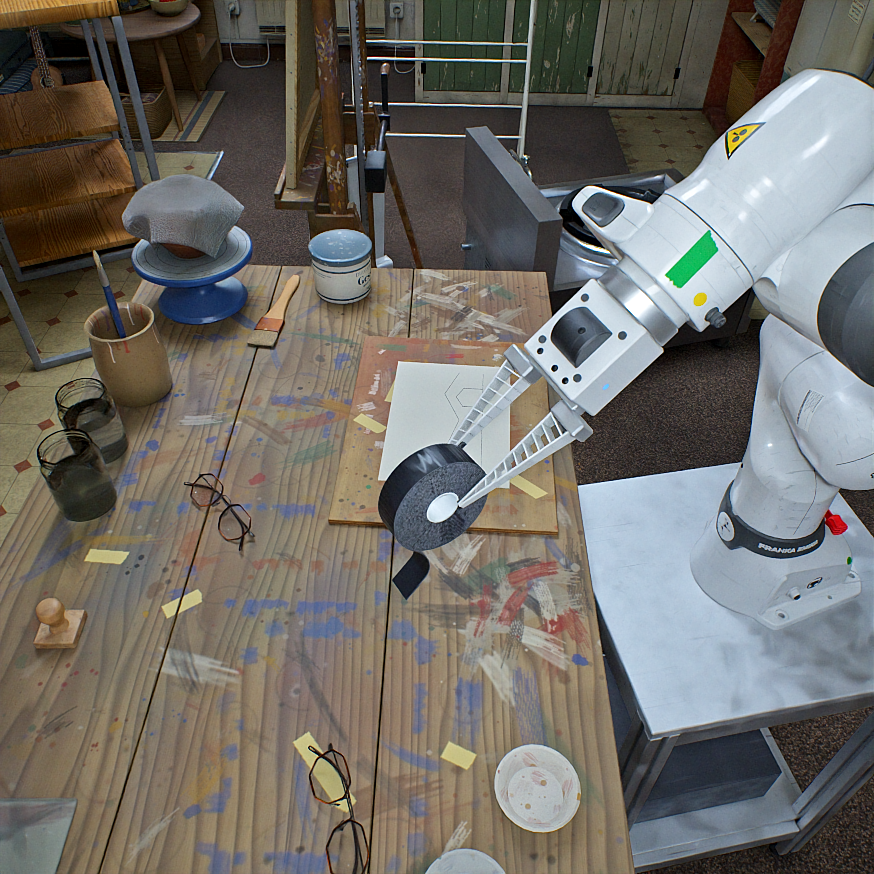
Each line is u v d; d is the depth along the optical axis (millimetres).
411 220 3108
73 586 945
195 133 3669
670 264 503
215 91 4047
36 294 2703
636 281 523
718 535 1011
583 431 547
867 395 750
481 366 1243
